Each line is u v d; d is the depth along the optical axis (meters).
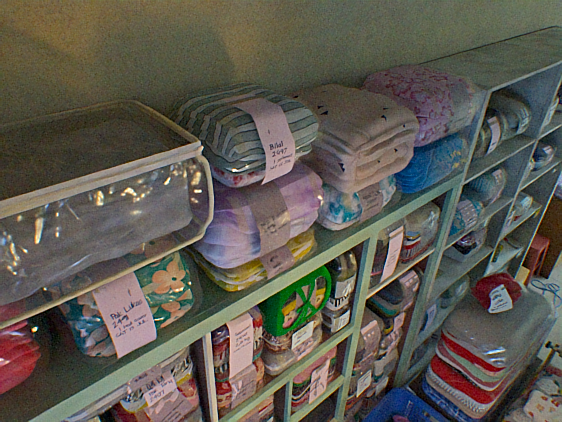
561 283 4.207
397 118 1.286
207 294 1.181
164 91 1.178
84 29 0.982
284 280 1.268
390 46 1.743
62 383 0.947
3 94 0.933
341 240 1.397
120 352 0.947
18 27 0.899
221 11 1.186
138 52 1.085
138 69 1.104
